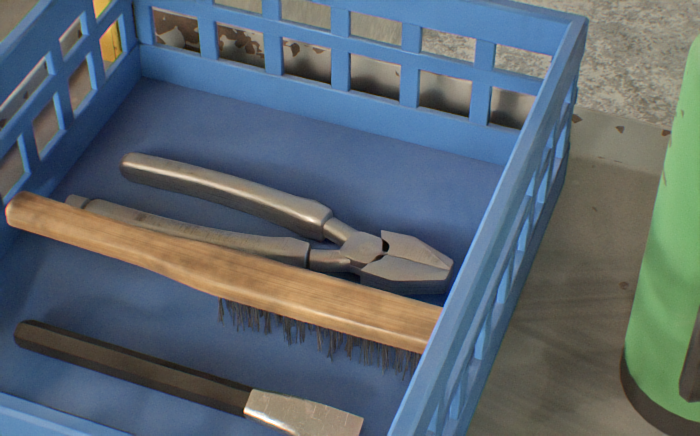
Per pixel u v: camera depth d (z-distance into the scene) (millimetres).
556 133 765
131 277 796
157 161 841
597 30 2300
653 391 708
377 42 836
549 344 768
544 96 720
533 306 788
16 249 813
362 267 784
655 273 668
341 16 830
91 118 872
